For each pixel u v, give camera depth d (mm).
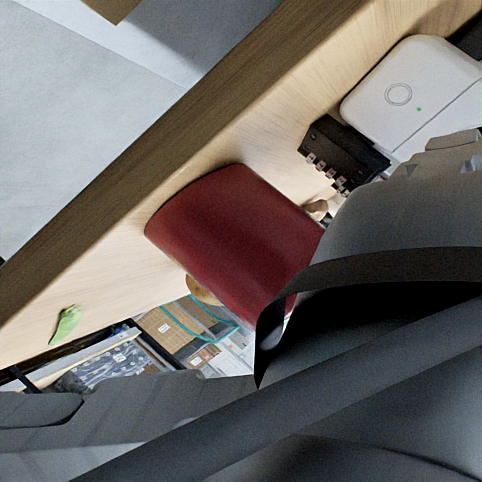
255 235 268
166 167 253
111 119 1875
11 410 103
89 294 350
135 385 102
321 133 325
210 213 271
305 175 475
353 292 76
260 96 236
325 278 72
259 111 247
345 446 50
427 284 72
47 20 1265
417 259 70
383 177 324
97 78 1603
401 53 288
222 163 282
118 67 1622
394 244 81
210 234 271
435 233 80
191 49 1386
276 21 231
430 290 71
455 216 84
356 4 220
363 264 73
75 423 93
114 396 99
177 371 108
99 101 1722
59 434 91
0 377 2488
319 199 657
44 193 2048
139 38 1200
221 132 244
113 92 1728
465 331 55
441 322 56
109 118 1860
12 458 89
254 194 280
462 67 276
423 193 97
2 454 89
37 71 1402
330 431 60
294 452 51
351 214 98
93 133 1881
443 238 79
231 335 5607
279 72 232
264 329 80
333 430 60
